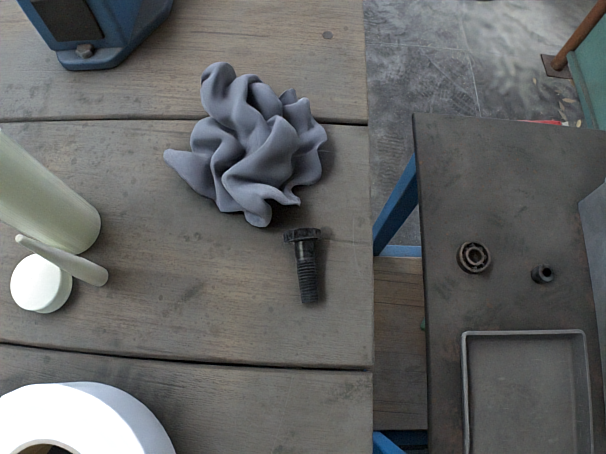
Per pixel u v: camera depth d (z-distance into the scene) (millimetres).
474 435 405
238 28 403
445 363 432
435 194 498
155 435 258
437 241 478
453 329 444
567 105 1419
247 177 315
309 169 340
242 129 318
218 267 321
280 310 311
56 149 355
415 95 1410
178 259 323
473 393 419
